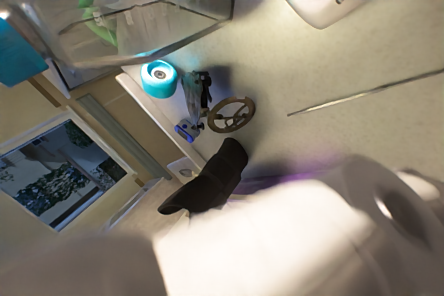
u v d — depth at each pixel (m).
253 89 0.225
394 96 0.145
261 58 0.192
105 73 1.782
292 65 0.177
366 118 0.169
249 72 0.212
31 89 1.549
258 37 0.179
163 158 2.034
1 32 0.087
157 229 1.090
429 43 0.116
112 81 1.920
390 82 0.141
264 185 0.320
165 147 2.075
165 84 0.268
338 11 0.104
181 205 0.238
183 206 0.239
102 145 1.805
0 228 1.320
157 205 1.120
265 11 0.160
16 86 1.501
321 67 0.163
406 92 0.139
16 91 1.495
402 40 0.122
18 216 1.379
